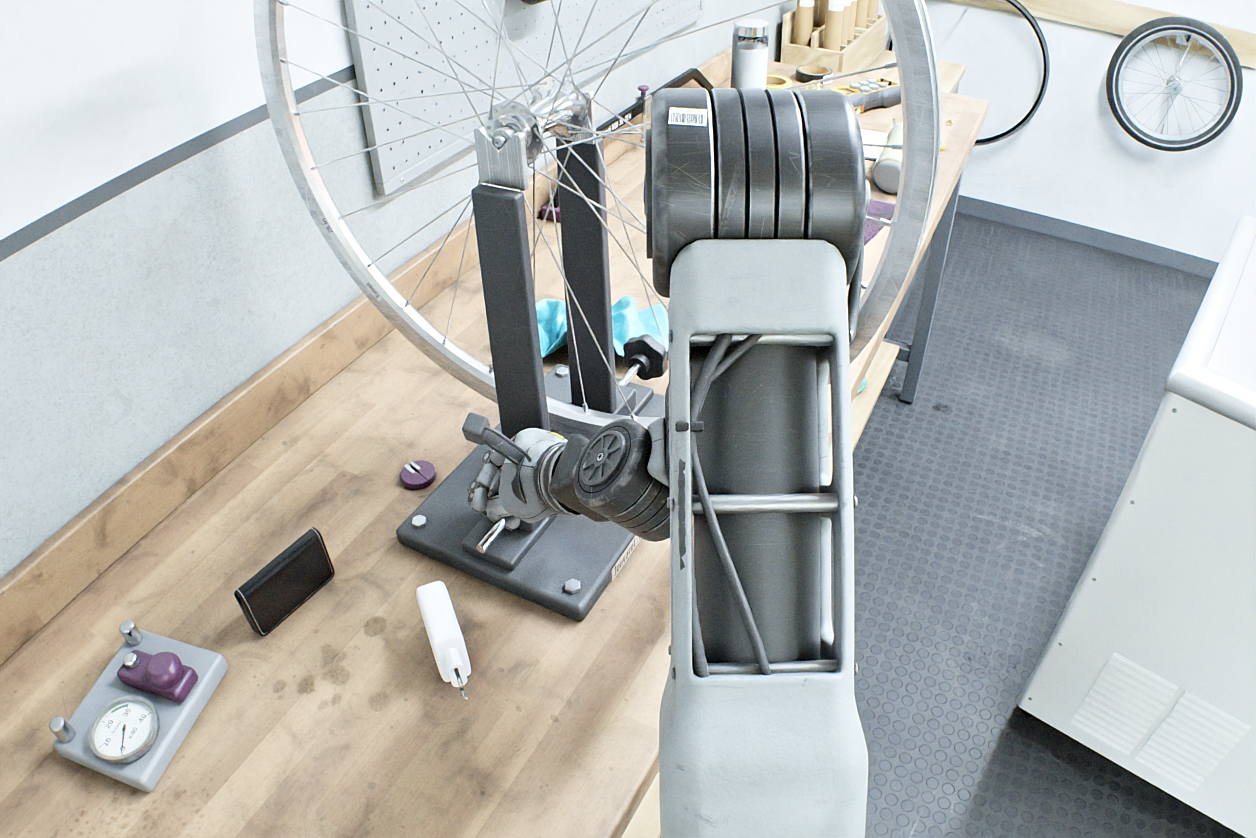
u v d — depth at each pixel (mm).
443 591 733
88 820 612
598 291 827
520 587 793
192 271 856
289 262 981
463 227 1247
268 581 748
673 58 1745
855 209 357
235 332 936
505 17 1205
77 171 699
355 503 905
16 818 606
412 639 768
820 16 2394
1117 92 2765
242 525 879
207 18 771
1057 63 2906
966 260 3127
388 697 719
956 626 1845
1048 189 3202
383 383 1071
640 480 595
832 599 1918
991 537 2049
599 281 819
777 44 2301
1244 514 1085
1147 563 1239
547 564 809
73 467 781
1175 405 1093
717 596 368
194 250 850
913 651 1799
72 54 655
